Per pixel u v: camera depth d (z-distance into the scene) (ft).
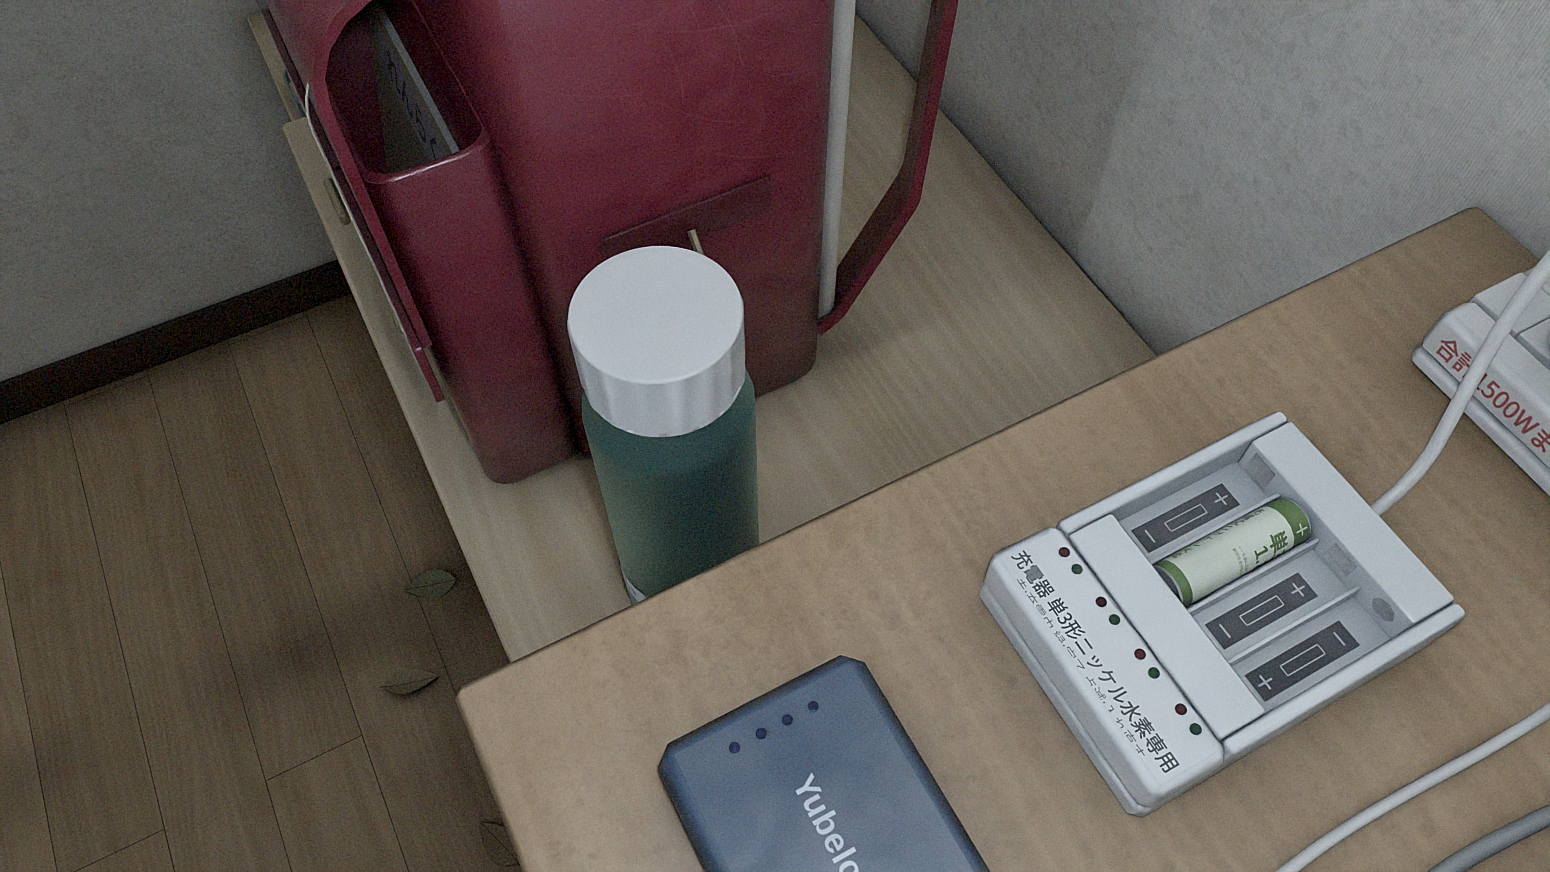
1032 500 1.264
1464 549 1.234
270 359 5.040
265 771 4.066
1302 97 1.708
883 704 1.090
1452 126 1.502
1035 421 1.320
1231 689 1.060
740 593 1.202
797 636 1.176
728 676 1.153
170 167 4.346
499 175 1.527
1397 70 1.543
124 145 4.188
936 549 1.231
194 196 4.491
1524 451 1.273
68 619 4.375
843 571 1.216
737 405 1.471
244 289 4.961
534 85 1.383
